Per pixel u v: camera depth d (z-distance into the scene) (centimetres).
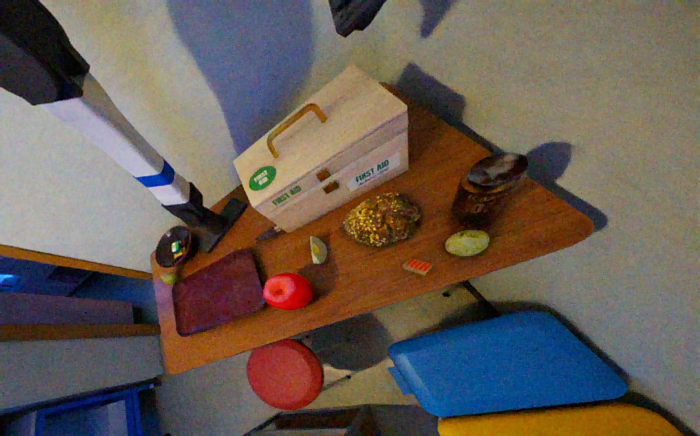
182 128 42.4
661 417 34.4
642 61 16.2
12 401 105.0
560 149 24.9
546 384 40.4
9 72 19.4
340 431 72.7
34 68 19.2
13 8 18.0
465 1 23.7
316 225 41.7
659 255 23.1
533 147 27.4
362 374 96.2
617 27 16.2
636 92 17.4
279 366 67.9
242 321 46.3
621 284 28.8
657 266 23.9
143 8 28.2
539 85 22.7
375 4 20.1
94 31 28.9
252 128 45.9
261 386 69.9
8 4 17.8
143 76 34.1
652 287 25.7
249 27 32.2
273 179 33.1
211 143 46.6
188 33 31.2
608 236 26.4
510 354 43.6
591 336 40.4
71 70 23.2
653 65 15.9
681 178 18.3
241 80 37.8
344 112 28.9
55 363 124.2
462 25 25.5
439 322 85.8
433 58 31.8
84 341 140.7
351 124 27.9
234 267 50.1
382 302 32.8
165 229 67.6
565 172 26.0
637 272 26.1
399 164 33.1
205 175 53.4
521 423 41.3
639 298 27.9
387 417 88.2
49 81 20.2
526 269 44.6
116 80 33.8
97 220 57.7
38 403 120.5
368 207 33.0
